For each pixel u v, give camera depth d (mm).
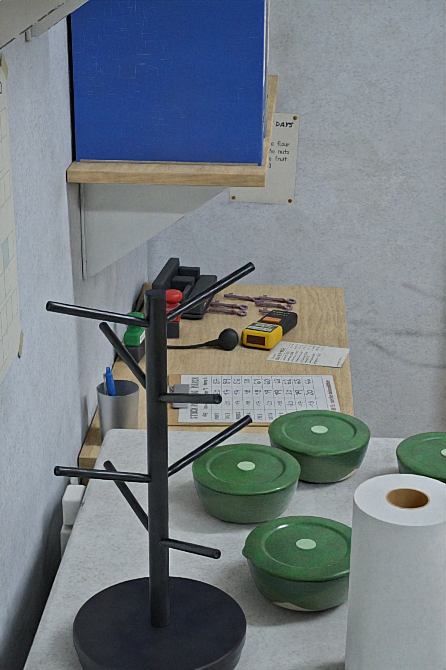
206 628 1370
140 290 2812
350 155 2811
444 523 1221
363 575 1258
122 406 2042
